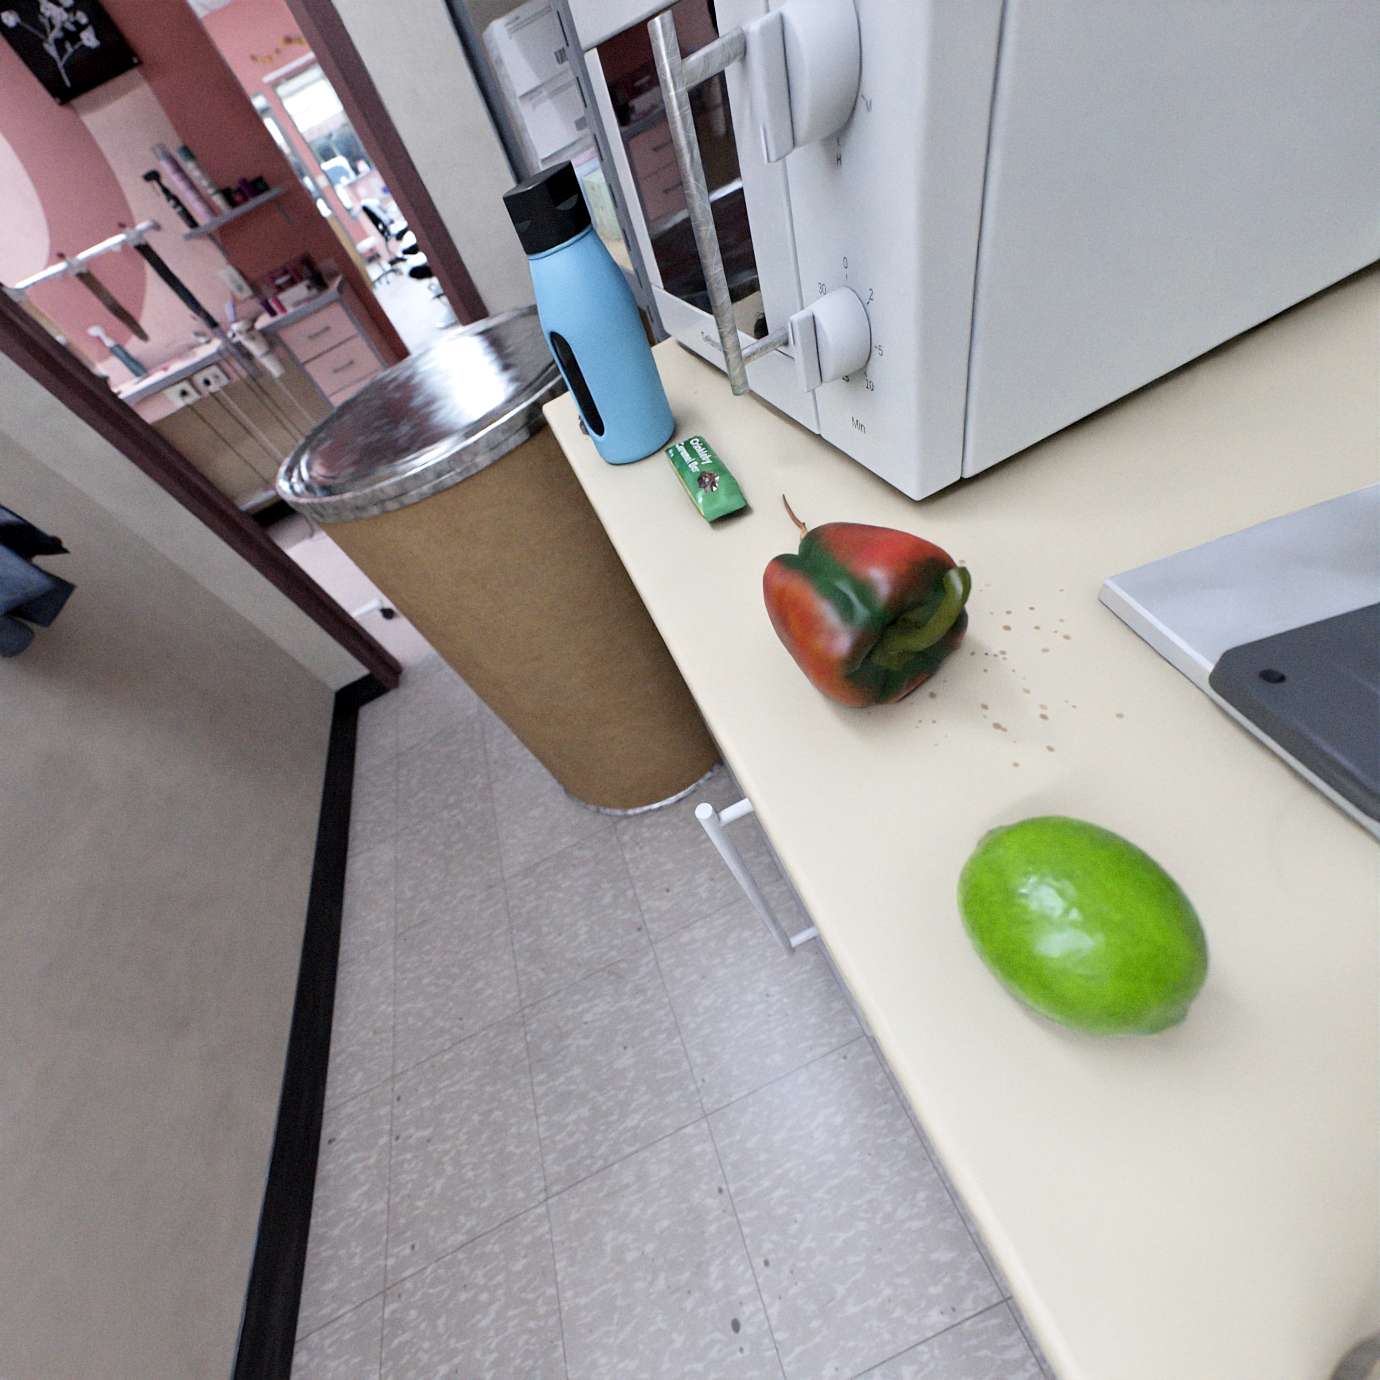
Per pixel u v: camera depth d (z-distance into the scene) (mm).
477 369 872
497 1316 889
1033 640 262
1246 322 316
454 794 1602
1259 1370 133
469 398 795
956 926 202
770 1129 911
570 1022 1115
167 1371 821
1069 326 279
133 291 2775
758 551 367
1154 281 280
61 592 1085
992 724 244
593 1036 1085
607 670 1011
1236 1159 151
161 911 1075
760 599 339
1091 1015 147
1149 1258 146
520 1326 873
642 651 1029
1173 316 297
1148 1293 144
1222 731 213
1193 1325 139
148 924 1045
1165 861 194
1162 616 234
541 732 1131
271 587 1661
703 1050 1010
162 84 2441
